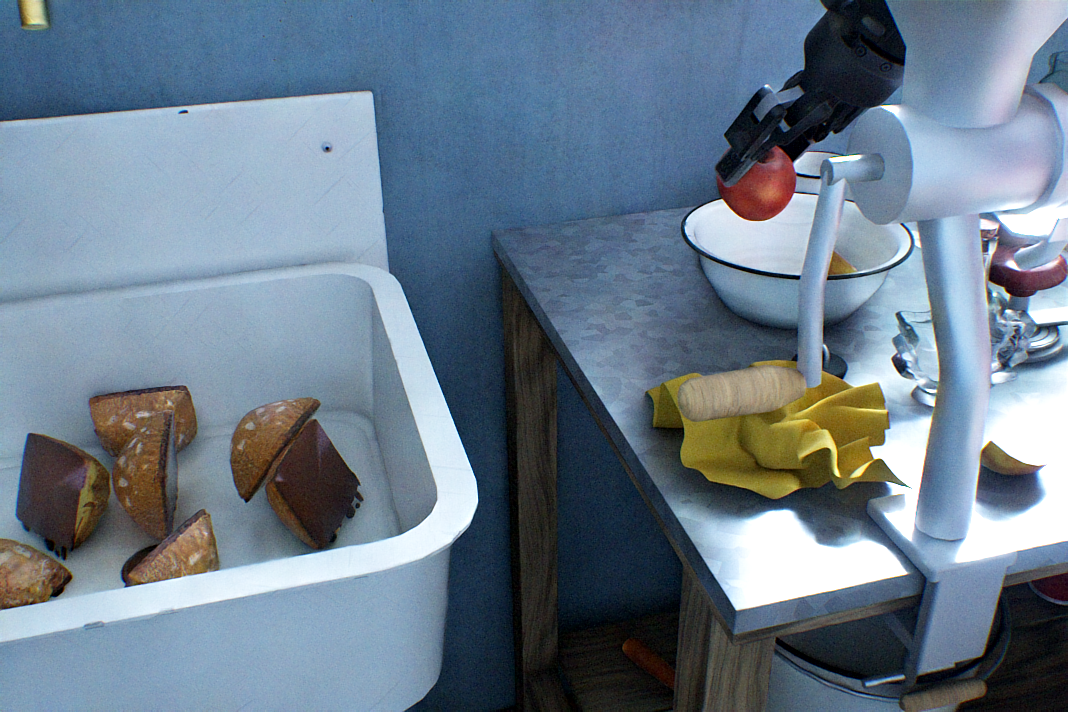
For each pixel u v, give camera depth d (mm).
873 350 873
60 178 949
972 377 591
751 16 1111
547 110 1101
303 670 693
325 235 1042
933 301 600
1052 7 499
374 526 928
